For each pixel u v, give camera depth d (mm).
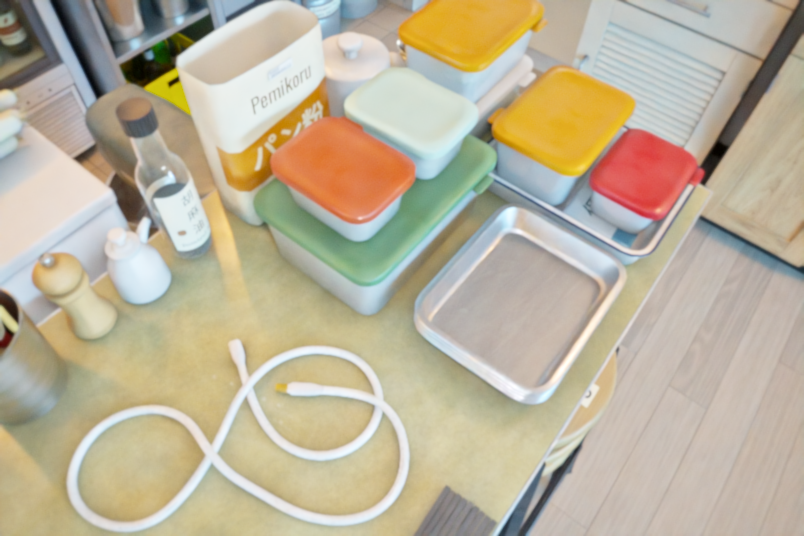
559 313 619
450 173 633
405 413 572
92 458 537
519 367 582
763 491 1507
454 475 539
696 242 1983
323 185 540
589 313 619
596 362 609
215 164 640
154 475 530
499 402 581
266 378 589
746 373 1703
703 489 1507
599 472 1528
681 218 726
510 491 532
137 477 529
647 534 1441
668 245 701
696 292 1864
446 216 610
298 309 636
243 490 526
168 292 644
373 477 536
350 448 544
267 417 566
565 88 718
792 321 1810
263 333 618
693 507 1480
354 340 616
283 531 507
